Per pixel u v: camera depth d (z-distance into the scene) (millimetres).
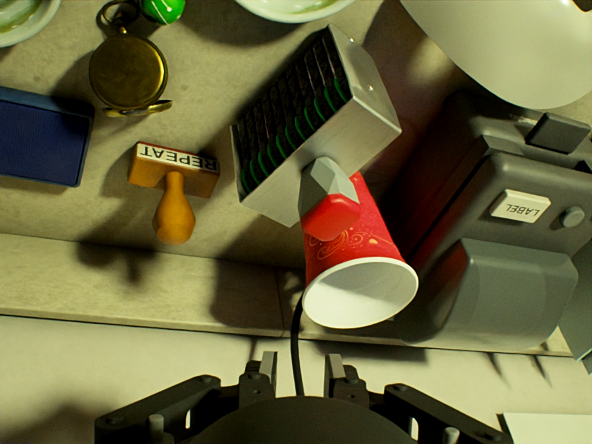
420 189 427
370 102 316
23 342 417
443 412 198
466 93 403
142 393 424
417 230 425
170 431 194
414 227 429
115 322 445
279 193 347
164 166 403
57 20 335
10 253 443
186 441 170
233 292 496
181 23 348
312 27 363
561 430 531
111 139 404
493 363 573
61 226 459
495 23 321
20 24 316
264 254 521
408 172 446
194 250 504
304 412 128
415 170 437
